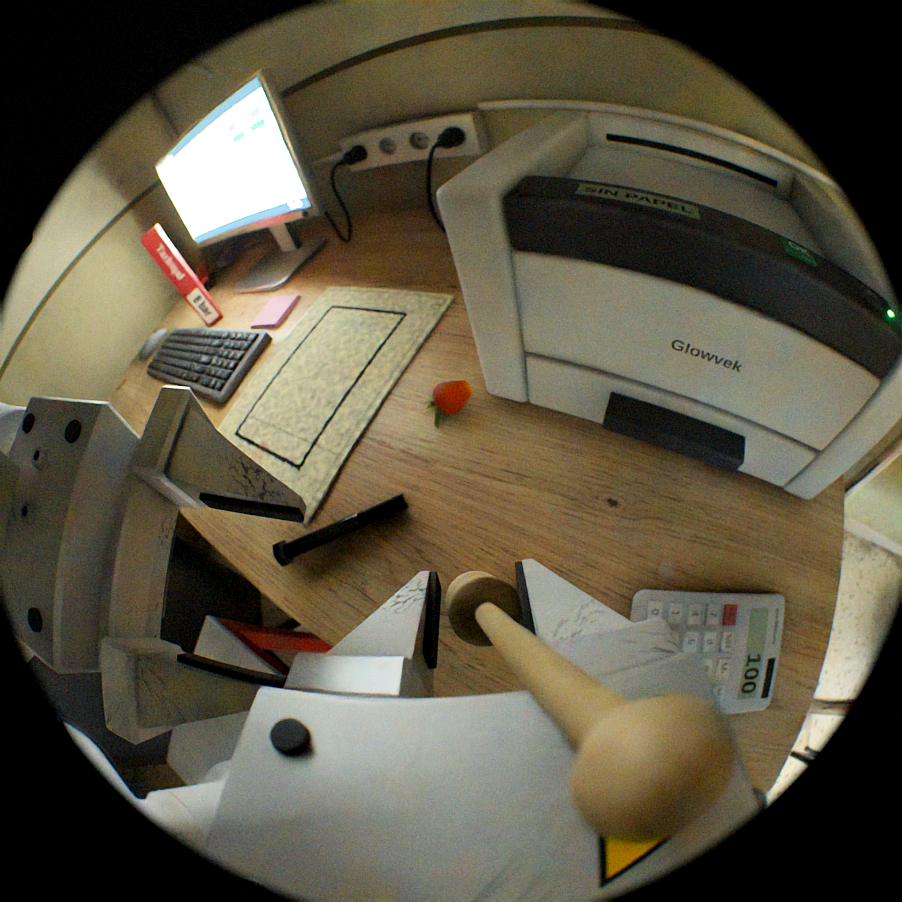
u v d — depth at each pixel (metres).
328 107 0.452
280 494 0.083
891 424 0.101
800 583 0.197
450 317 0.439
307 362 0.458
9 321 0.313
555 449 0.321
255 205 0.479
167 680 0.052
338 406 0.402
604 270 0.177
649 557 0.256
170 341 0.635
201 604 0.622
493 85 0.346
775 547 0.222
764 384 0.170
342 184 0.650
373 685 0.057
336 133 0.515
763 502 0.244
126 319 0.707
